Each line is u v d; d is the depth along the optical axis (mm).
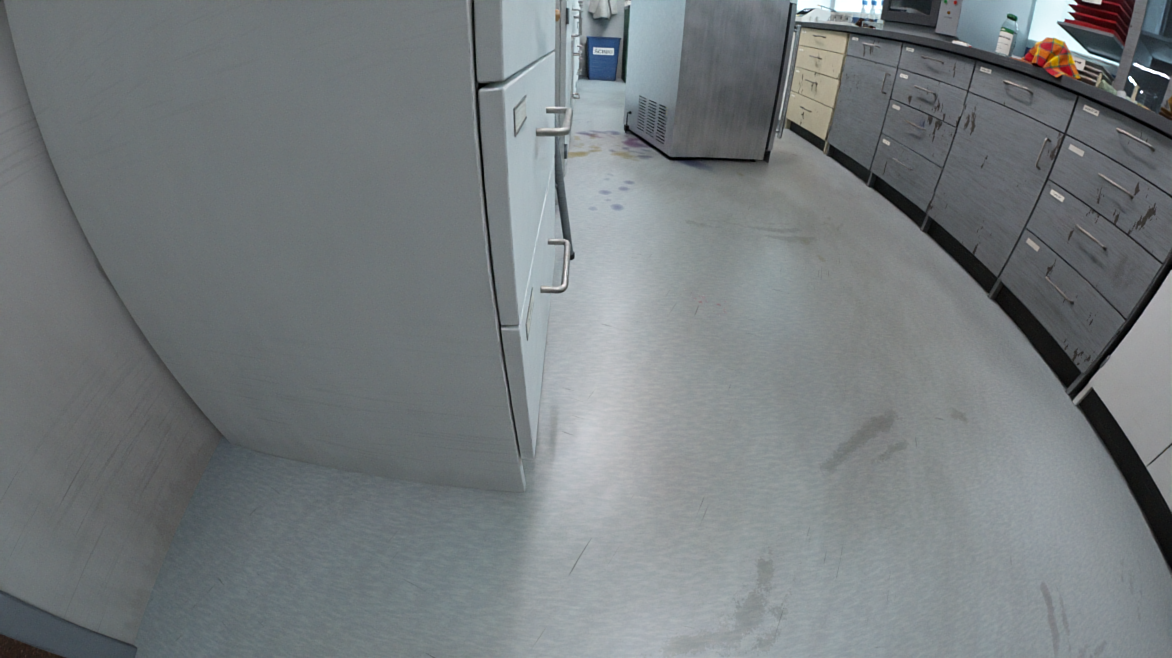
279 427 500
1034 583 320
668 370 763
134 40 144
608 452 627
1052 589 294
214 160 232
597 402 704
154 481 394
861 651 345
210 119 208
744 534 511
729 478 586
